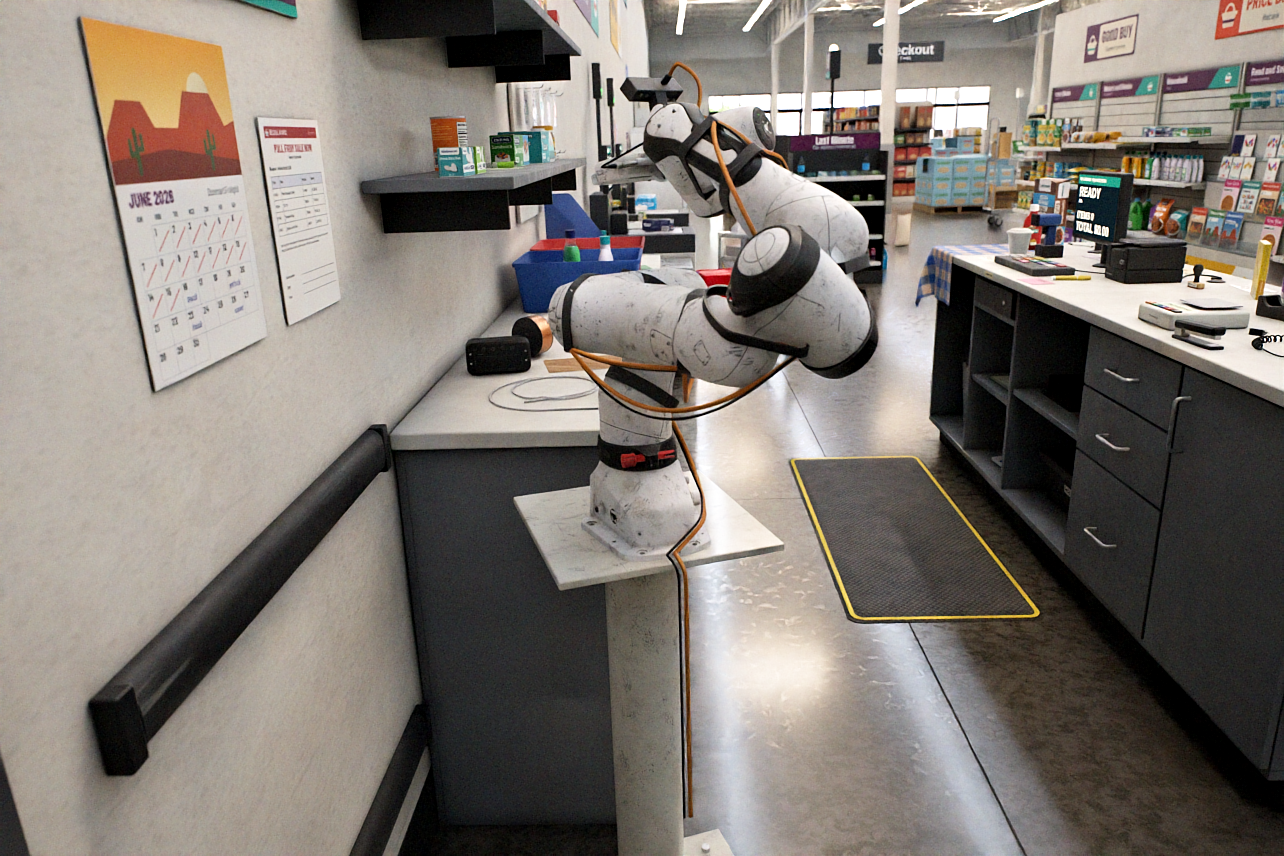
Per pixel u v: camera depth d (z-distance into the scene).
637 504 1.313
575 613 1.849
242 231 1.151
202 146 1.057
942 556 3.181
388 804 1.612
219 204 1.094
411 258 1.924
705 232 14.326
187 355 1.013
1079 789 2.061
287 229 1.288
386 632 1.701
